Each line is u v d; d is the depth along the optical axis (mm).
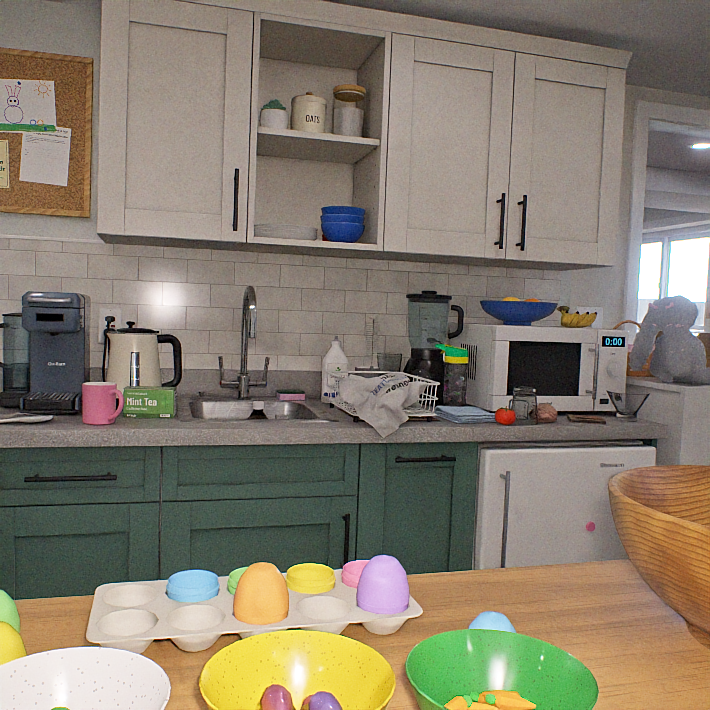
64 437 1584
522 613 598
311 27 1962
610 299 2656
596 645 543
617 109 2231
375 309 2400
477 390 2164
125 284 2177
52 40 2080
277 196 2261
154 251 2193
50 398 1770
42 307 1748
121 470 1669
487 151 2131
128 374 1899
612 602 628
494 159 2130
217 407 2147
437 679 435
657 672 504
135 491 1674
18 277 2094
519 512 1913
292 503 1779
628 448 1996
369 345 2403
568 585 665
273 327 2311
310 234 2070
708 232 4955
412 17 2005
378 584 540
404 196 2062
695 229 5015
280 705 381
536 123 2168
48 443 1576
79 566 1659
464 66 2083
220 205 1930
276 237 2040
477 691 444
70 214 2105
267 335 2307
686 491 671
